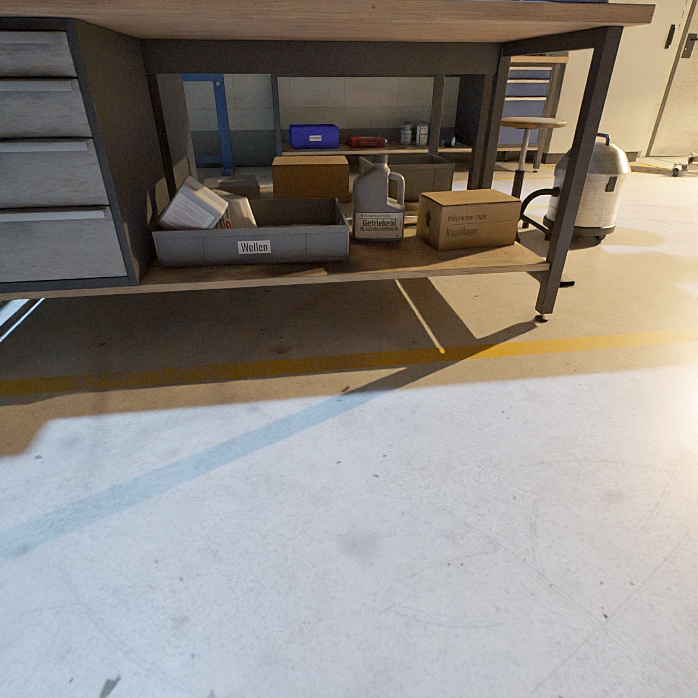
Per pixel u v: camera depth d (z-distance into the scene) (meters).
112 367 1.349
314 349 1.438
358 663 0.665
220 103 3.804
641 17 1.129
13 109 1.081
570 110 4.326
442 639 0.693
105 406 1.188
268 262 1.480
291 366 1.352
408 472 0.988
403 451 1.043
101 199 1.205
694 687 0.638
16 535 0.852
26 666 0.662
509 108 3.865
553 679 0.647
